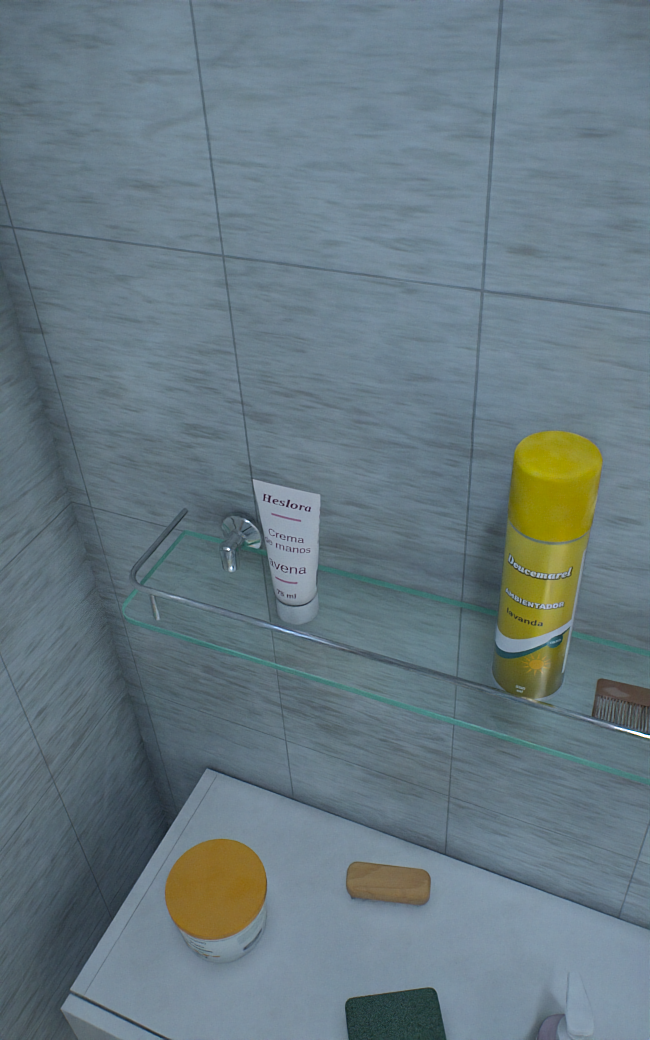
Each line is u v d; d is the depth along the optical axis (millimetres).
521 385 629
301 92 566
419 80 532
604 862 933
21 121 668
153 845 1296
